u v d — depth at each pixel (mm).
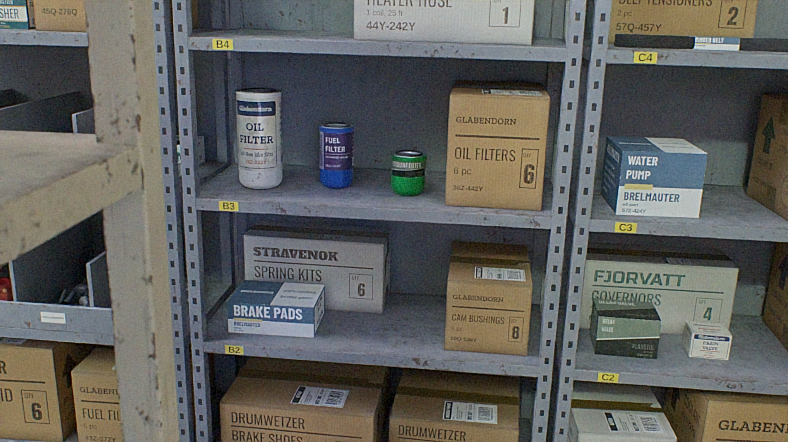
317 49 1788
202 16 2243
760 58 1680
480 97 1824
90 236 2472
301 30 2221
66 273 2334
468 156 1868
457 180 1888
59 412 2239
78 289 2303
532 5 1739
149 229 558
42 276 2202
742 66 1689
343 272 2227
